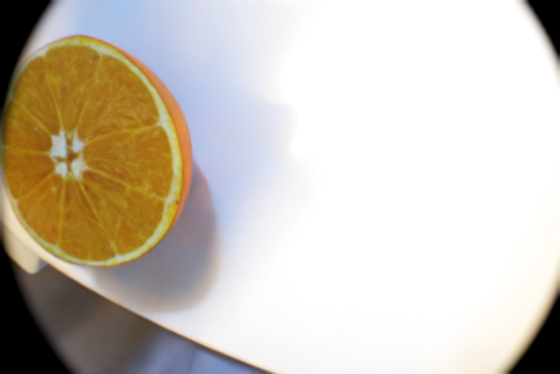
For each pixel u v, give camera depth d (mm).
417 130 102
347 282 118
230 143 101
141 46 91
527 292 126
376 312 122
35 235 74
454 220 112
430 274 118
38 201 72
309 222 110
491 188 109
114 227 74
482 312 126
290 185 106
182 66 94
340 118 100
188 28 91
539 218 115
